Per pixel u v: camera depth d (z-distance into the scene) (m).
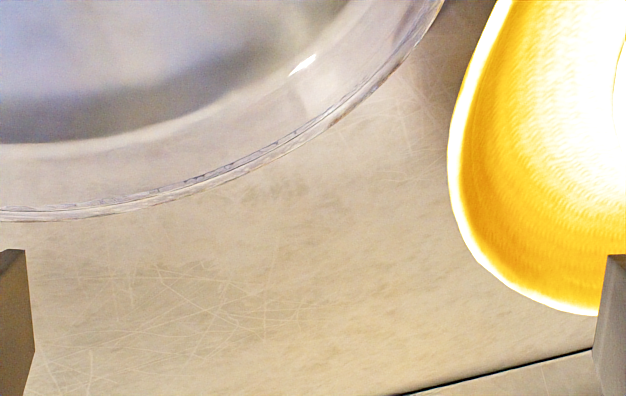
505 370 0.444
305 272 0.336
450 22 0.263
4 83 0.234
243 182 0.290
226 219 0.301
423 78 0.277
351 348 0.387
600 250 0.365
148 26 0.234
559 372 0.445
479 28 0.268
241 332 0.355
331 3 0.245
